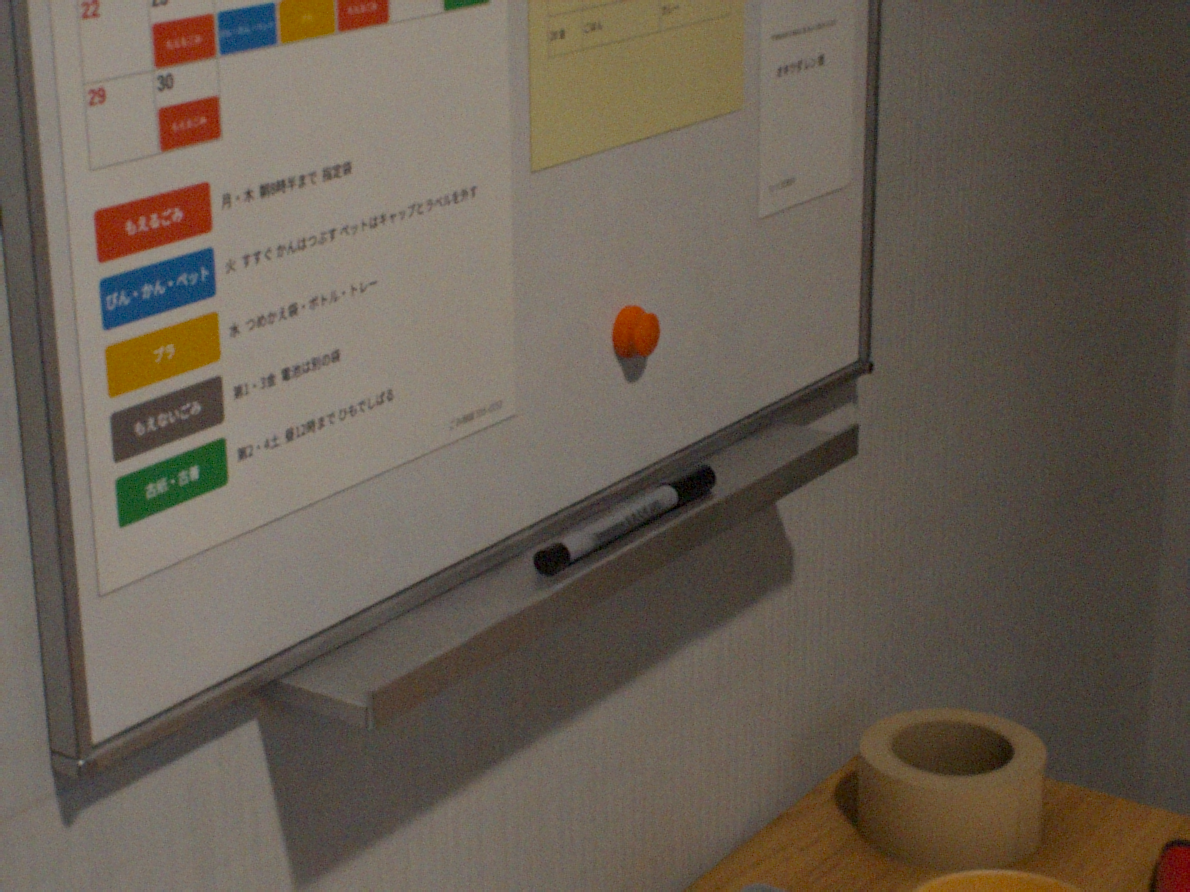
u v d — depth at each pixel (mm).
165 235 836
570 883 1179
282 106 876
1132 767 1889
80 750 843
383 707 908
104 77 798
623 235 1090
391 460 971
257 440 898
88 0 786
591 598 1022
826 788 1369
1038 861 1283
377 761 1022
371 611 976
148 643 868
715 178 1151
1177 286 1774
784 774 1360
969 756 1343
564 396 1073
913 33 1329
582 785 1172
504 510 1049
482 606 1001
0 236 788
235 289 872
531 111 1010
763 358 1225
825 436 1217
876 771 1284
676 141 1115
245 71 856
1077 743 1769
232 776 941
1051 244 1553
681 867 1275
